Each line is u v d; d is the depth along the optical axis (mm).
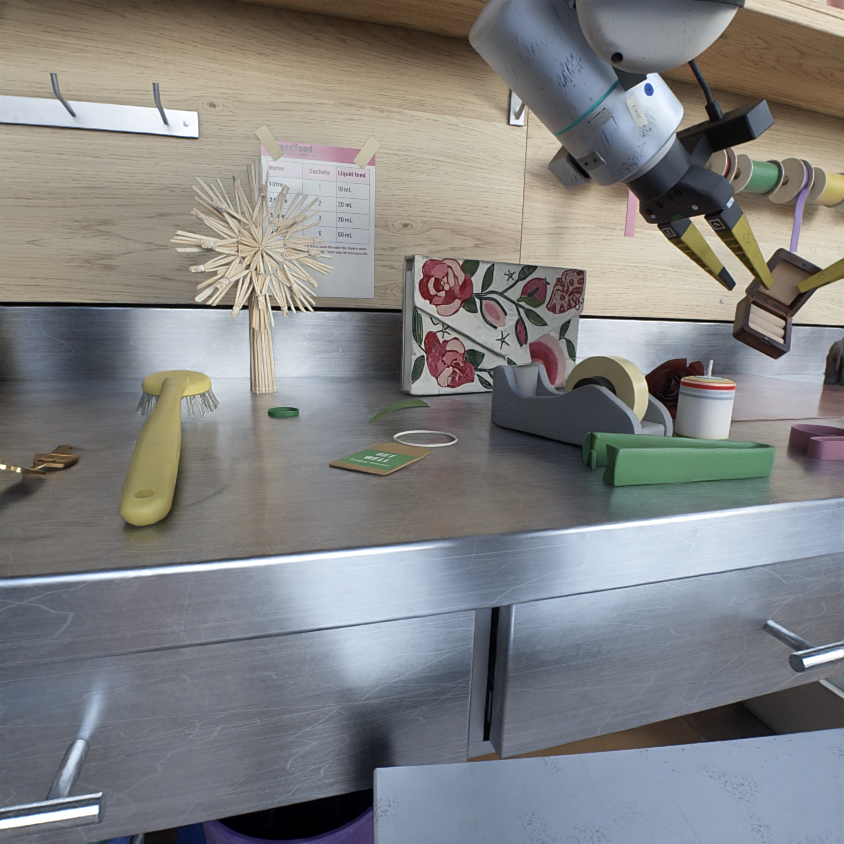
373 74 735
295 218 623
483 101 784
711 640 352
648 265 922
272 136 716
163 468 280
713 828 224
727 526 292
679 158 491
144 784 260
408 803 235
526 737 324
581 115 457
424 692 295
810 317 1053
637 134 459
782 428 521
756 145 932
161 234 705
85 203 673
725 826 225
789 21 662
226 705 264
